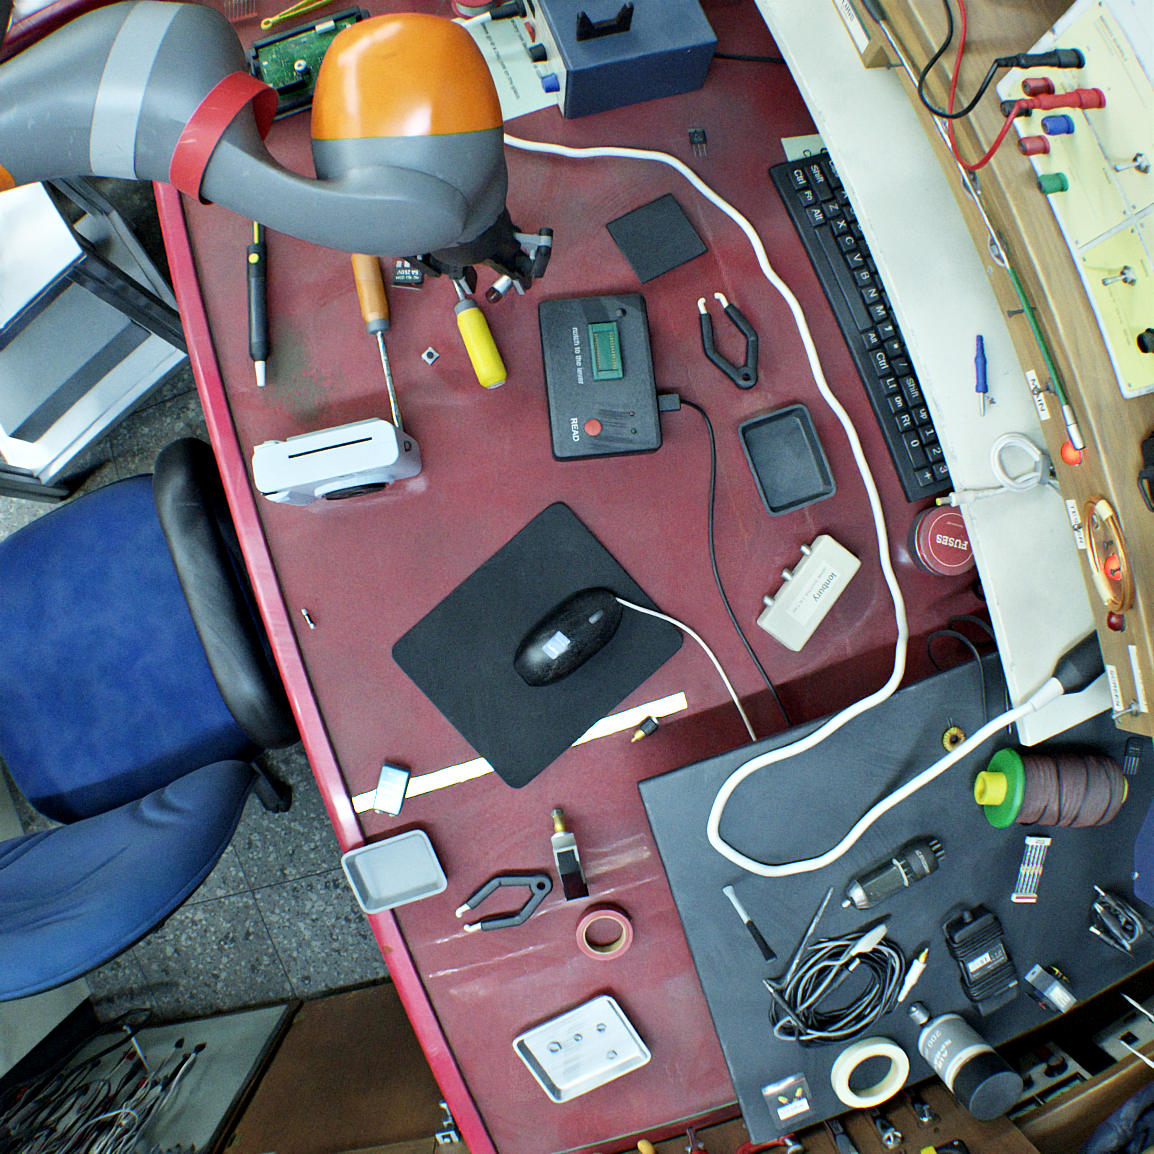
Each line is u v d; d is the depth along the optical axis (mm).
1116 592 622
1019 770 779
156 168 590
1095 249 540
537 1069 942
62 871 964
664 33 845
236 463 953
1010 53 579
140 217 1748
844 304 954
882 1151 771
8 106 514
